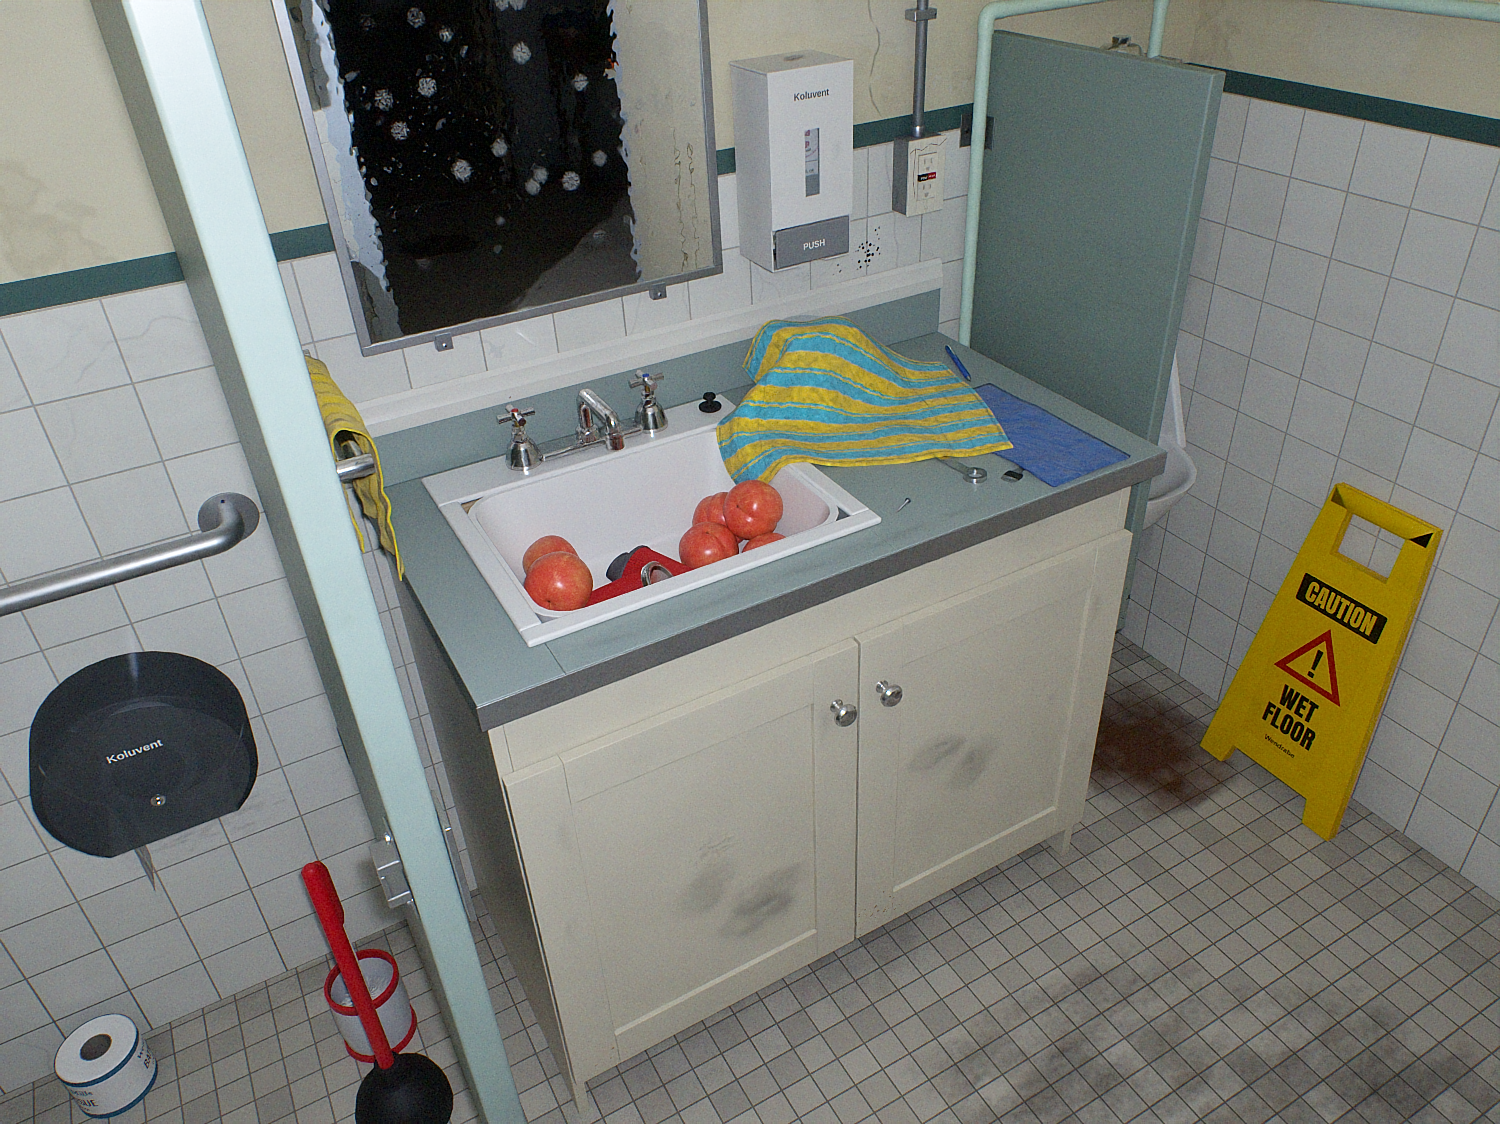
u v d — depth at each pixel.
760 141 1.523
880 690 1.515
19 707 1.475
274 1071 1.766
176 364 1.370
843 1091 1.698
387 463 1.546
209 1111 1.715
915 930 1.934
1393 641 1.882
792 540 1.387
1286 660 2.065
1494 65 1.532
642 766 1.365
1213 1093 1.670
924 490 1.492
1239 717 2.175
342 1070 1.762
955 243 1.886
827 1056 1.746
